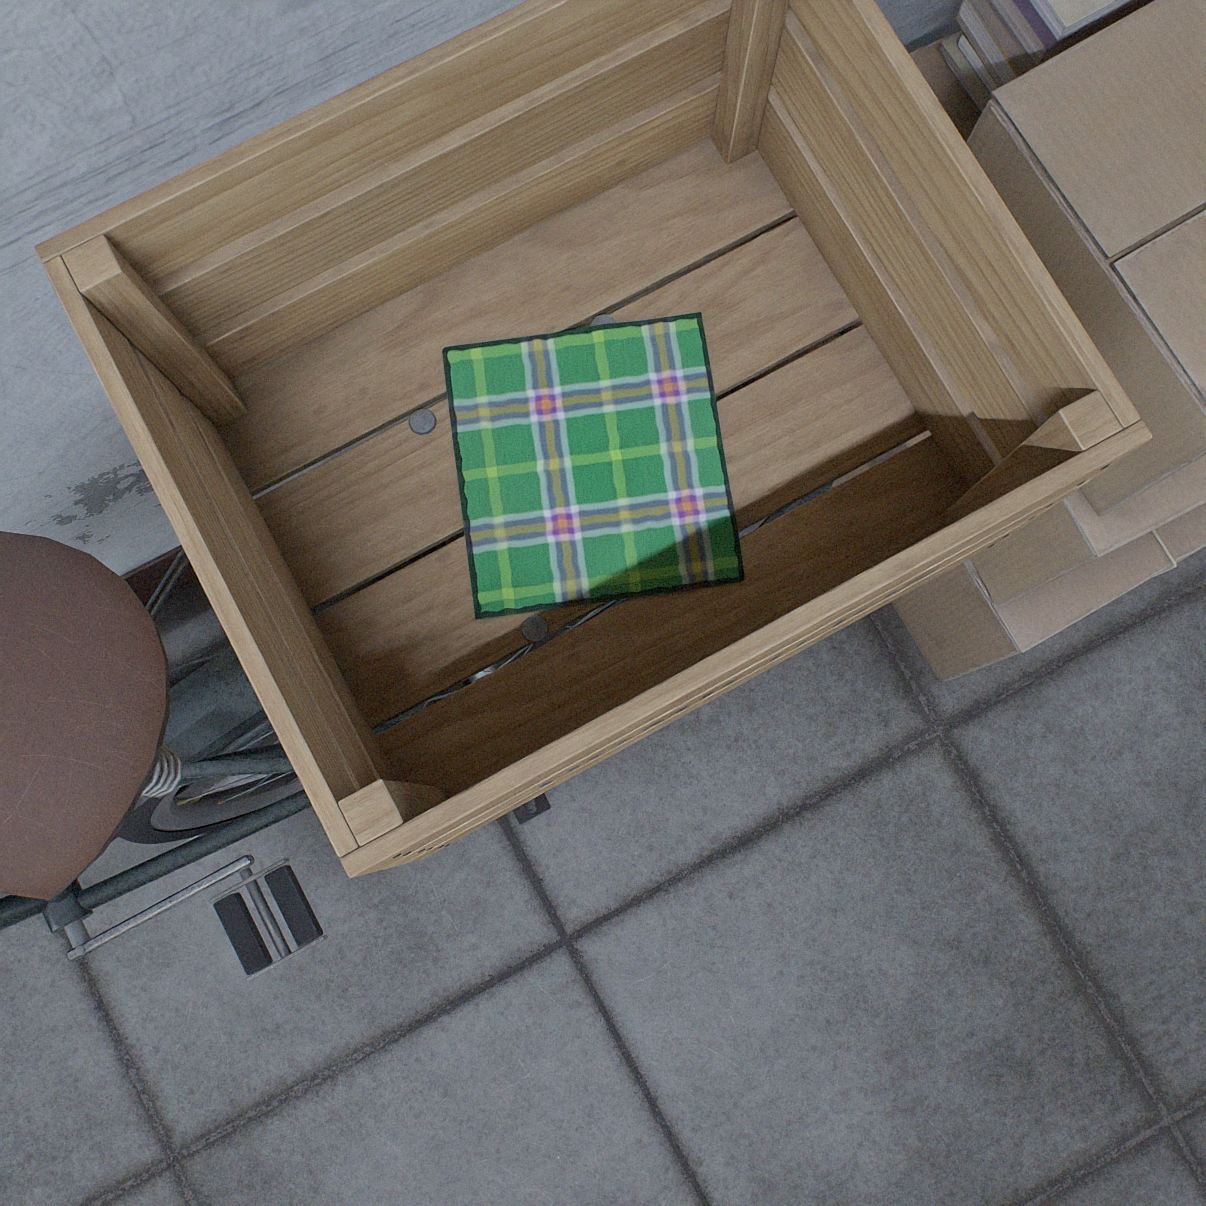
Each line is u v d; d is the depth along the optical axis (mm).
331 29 843
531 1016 1608
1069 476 602
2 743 638
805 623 591
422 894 1632
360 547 825
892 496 830
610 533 825
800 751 1661
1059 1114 1588
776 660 749
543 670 812
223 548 635
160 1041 1603
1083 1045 1602
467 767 802
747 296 852
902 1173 1577
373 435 1563
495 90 684
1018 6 992
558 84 720
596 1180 1576
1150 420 931
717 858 1639
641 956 1619
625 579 820
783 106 802
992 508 599
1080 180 886
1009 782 1655
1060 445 622
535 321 850
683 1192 1574
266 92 869
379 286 822
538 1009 1609
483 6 903
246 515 763
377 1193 1573
